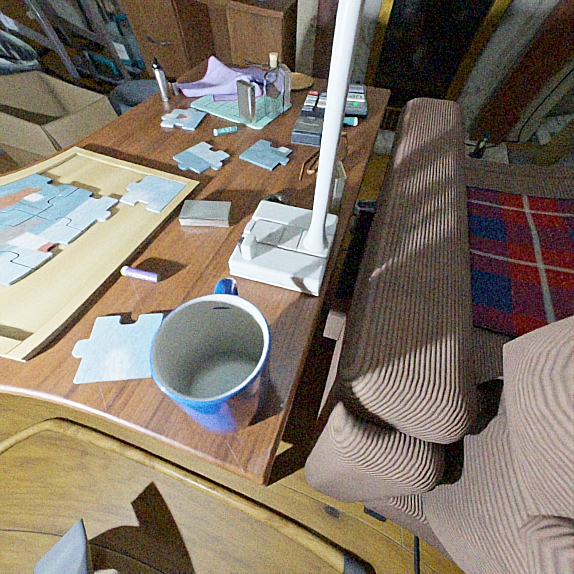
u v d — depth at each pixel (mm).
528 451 221
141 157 504
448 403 282
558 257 577
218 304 230
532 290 526
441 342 317
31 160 1440
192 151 513
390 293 355
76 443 794
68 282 340
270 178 480
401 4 1527
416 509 480
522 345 250
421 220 436
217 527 698
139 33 1953
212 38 2138
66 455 781
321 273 331
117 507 722
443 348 313
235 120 588
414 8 1524
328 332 754
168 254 374
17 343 290
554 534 195
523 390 220
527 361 226
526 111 1708
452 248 404
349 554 683
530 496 233
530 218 645
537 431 208
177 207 422
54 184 445
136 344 295
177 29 1850
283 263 337
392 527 710
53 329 299
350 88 649
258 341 248
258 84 692
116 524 708
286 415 265
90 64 2034
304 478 756
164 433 252
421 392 287
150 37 1940
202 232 400
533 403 208
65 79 2053
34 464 778
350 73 218
